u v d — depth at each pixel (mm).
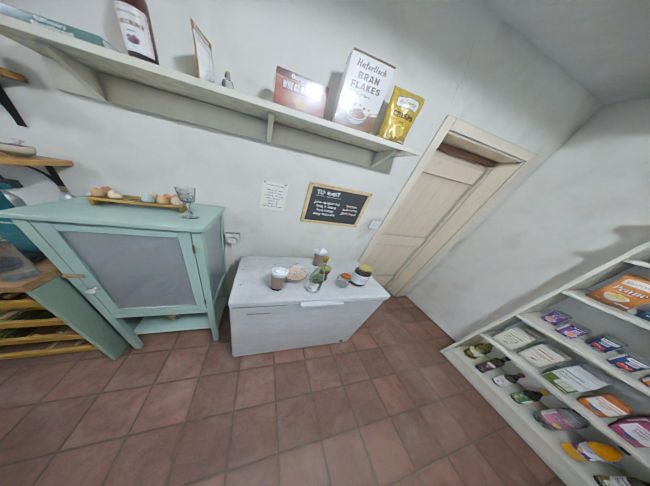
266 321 925
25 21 428
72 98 615
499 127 1023
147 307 883
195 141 768
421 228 1768
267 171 915
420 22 671
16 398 828
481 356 1374
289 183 982
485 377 1286
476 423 1097
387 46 696
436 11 660
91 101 629
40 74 568
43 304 662
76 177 765
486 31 728
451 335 1763
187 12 549
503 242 1452
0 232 655
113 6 516
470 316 1624
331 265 1250
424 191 1460
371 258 1928
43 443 727
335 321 1117
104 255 651
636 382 778
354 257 1552
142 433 803
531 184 1329
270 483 742
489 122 991
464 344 1502
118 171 782
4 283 584
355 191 1088
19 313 962
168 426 838
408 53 723
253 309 821
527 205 1339
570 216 1149
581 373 918
